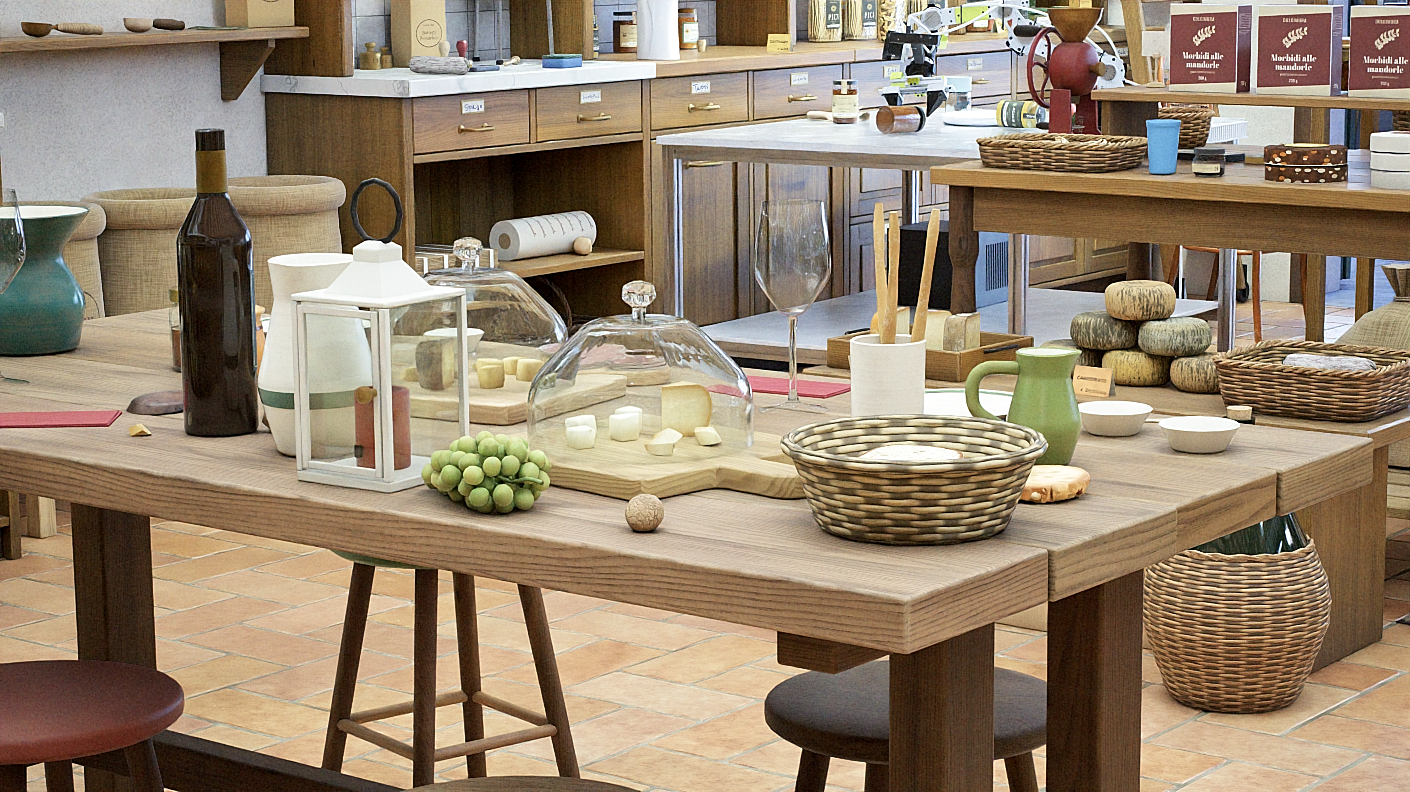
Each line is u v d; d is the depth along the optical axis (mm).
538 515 2381
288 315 2623
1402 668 4733
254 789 3142
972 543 2258
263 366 2643
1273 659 4420
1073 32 5653
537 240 7144
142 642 3489
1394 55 5191
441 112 6648
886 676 3006
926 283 2487
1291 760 4223
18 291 3272
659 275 7362
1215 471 2541
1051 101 5677
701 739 4361
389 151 6591
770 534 2299
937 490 2222
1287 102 5297
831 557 2213
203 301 2735
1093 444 2678
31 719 2871
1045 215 5368
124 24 6326
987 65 8523
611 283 7389
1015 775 2964
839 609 2121
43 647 4959
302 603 5260
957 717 2373
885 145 6671
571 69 6951
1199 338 4939
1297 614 4409
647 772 4194
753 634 5000
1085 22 5636
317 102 6716
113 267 6144
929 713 2367
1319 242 5024
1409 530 5793
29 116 6275
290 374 2617
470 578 3926
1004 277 7588
